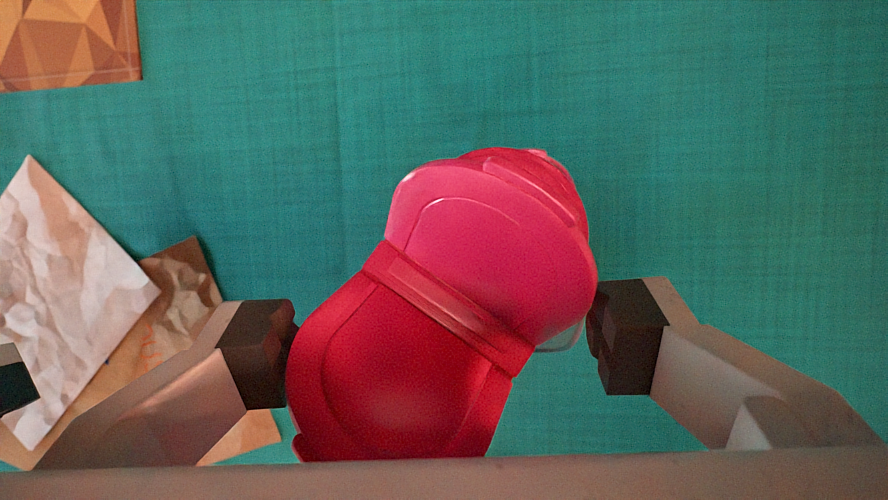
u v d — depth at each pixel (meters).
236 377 0.094
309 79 0.319
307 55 0.318
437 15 0.301
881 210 0.269
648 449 0.305
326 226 0.328
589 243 0.299
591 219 0.297
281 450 0.351
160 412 0.081
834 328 0.279
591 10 0.285
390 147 0.314
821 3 0.264
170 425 0.084
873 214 0.270
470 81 0.301
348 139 0.319
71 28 0.344
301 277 0.335
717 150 0.281
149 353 0.361
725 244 0.285
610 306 0.089
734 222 0.283
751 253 0.283
